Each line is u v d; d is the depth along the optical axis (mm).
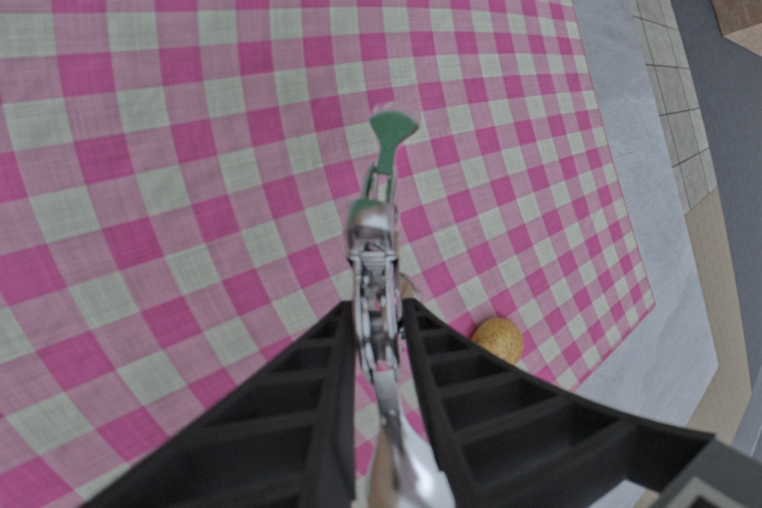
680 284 677
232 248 102
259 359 100
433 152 275
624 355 487
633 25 639
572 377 383
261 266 119
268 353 107
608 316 469
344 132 194
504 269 332
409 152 252
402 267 230
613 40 571
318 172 171
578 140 466
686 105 2726
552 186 414
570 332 399
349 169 197
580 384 392
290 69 146
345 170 194
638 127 610
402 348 85
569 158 447
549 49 429
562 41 453
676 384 614
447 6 287
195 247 79
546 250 390
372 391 171
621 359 479
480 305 296
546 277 383
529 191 380
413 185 253
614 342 470
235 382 80
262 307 113
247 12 107
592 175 484
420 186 259
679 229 701
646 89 652
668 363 598
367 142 214
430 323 62
